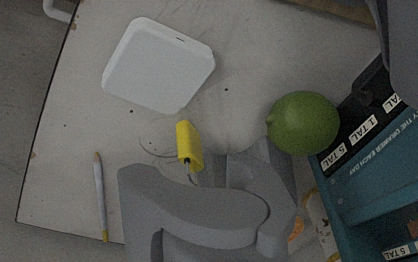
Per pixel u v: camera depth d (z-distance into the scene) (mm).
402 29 168
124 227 237
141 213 199
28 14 823
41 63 746
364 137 382
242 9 287
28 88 685
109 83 304
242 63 327
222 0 279
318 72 345
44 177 411
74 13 268
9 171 556
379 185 303
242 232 169
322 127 321
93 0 263
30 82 697
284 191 204
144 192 199
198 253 169
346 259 308
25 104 657
